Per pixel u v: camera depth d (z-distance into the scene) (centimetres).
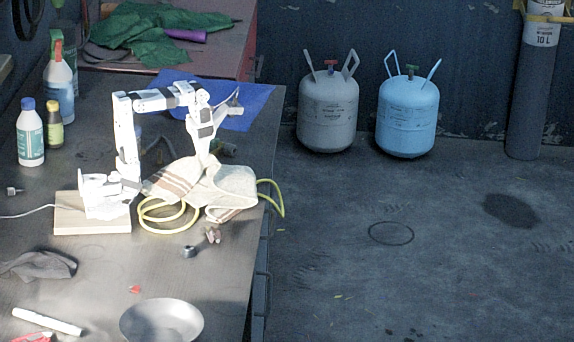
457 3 456.2
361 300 375.4
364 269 391.8
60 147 266.7
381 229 415.6
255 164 263.6
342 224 417.4
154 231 235.1
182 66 311.5
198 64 313.2
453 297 379.3
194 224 239.0
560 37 459.5
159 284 219.1
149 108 230.2
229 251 230.5
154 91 234.2
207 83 302.0
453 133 482.8
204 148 242.1
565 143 481.0
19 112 277.6
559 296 382.8
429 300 377.2
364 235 411.3
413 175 453.1
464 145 478.4
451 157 468.2
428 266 395.3
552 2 436.6
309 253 399.1
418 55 467.7
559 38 459.8
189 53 319.7
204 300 215.1
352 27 464.3
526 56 449.7
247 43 334.5
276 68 475.1
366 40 466.4
